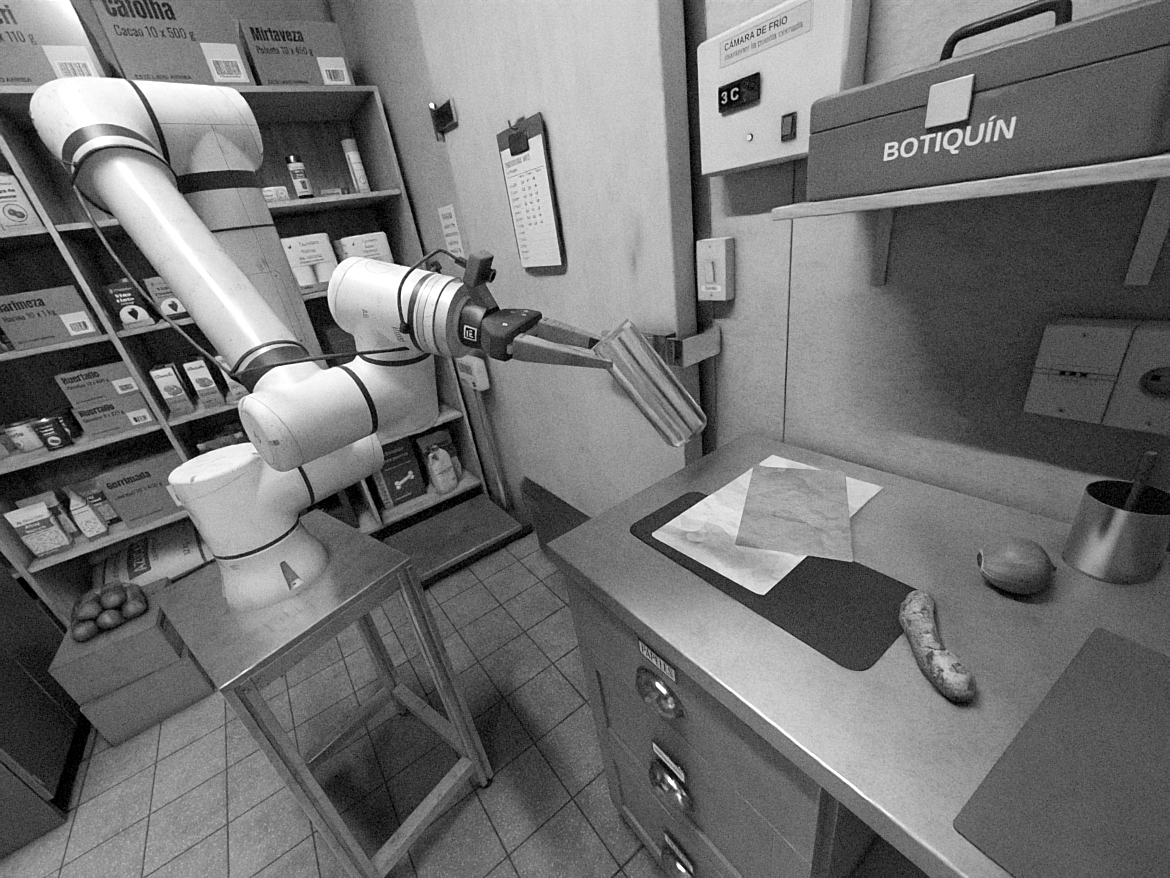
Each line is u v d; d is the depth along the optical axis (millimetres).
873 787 418
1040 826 374
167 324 1764
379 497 2605
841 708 484
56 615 1798
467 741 1235
